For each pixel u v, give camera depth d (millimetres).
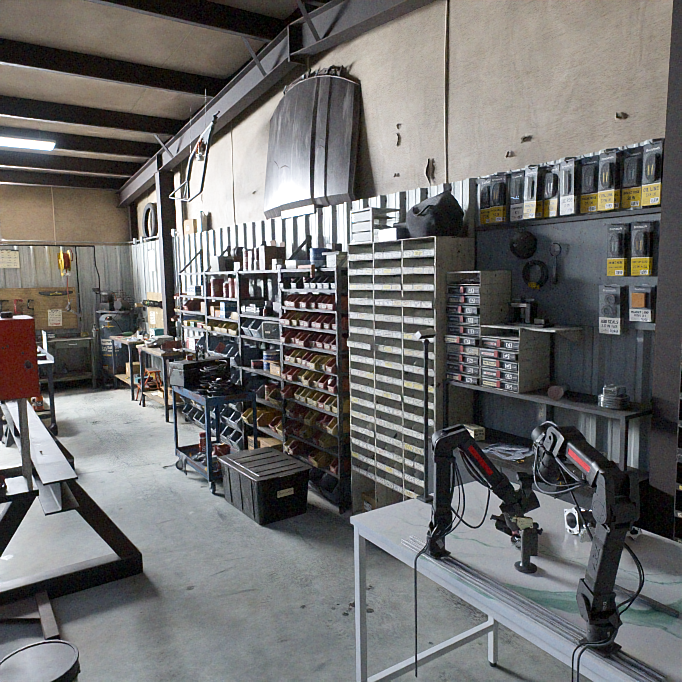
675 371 2567
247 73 5983
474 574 1829
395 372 4057
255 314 5629
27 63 5611
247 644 2996
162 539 4206
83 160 9210
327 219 5134
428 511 2348
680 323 2535
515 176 3329
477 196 3668
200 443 5748
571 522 2160
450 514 1916
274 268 5273
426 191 4051
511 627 1665
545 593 1744
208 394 5272
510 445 3301
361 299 4157
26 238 9986
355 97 4836
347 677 2740
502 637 3019
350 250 4255
